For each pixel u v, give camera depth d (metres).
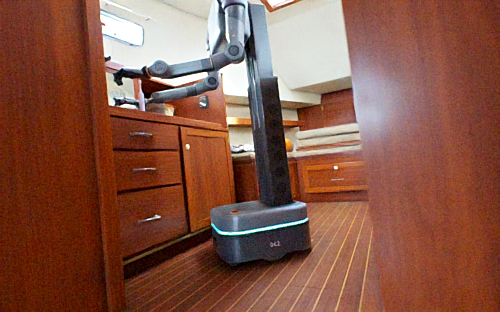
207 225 1.626
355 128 2.591
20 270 0.682
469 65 0.442
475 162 0.439
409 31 0.481
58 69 0.825
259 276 1.055
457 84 0.449
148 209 1.244
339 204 2.495
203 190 1.641
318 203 2.676
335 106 3.490
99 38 0.945
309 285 0.935
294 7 2.356
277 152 1.343
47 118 0.781
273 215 1.194
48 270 0.735
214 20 1.330
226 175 1.897
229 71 2.622
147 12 2.019
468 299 0.444
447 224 0.457
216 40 1.354
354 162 2.543
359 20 0.519
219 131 1.911
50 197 0.762
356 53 0.521
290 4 2.258
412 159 0.480
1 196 0.666
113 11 1.832
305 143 2.815
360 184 2.524
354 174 2.548
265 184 1.397
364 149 0.516
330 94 3.514
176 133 1.479
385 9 0.498
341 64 2.798
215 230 1.276
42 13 0.805
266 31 1.399
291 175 2.599
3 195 0.670
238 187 1.992
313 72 2.942
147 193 1.251
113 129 1.134
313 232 1.617
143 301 0.944
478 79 0.437
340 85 3.244
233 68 2.652
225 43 1.366
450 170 0.454
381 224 0.503
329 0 2.304
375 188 0.507
